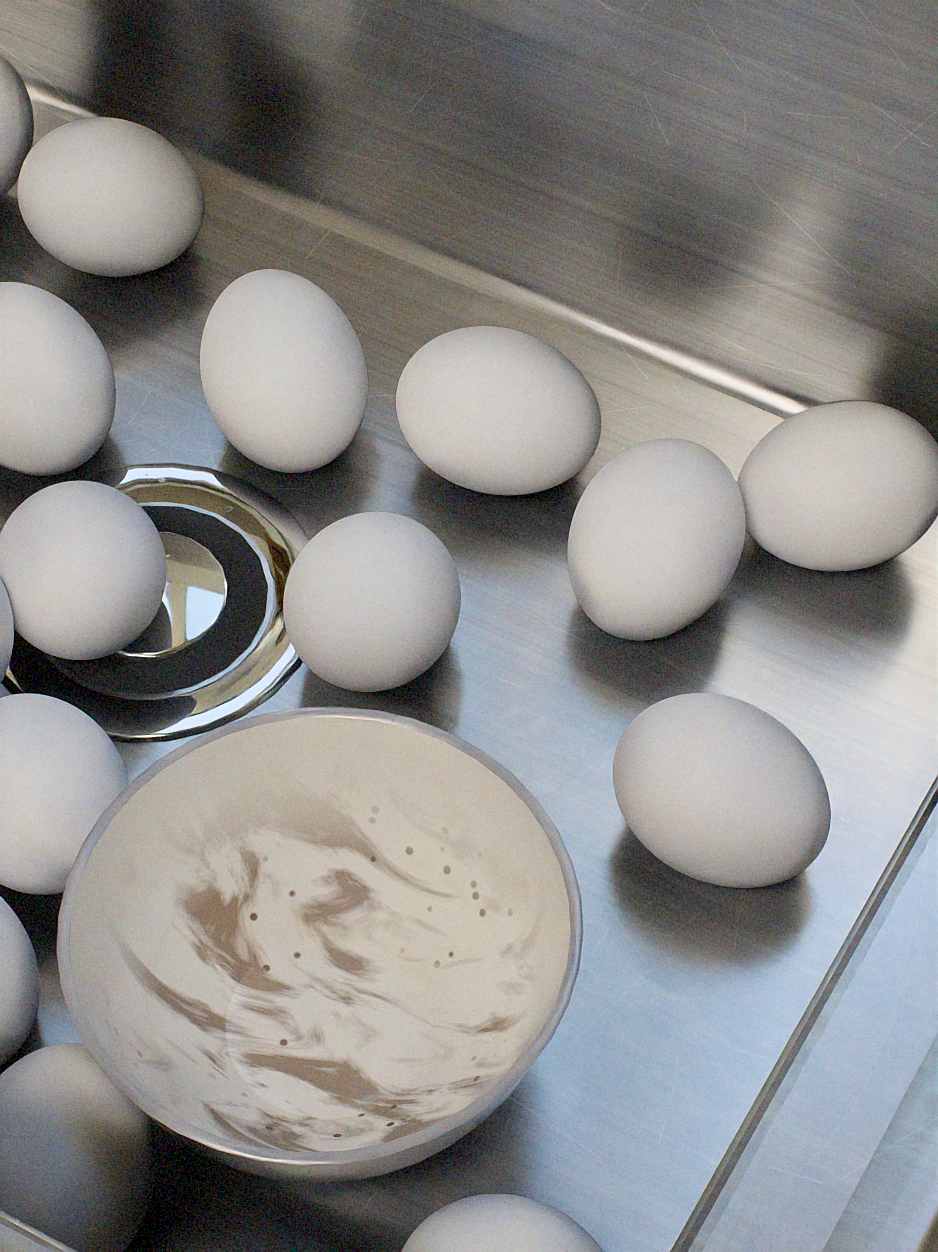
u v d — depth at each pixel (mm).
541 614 760
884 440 736
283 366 756
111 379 775
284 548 772
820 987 503
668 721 691
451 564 731
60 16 848
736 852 683
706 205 768
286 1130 654
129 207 797
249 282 768
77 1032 689
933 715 741
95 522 722
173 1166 668
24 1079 635
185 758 666
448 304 825
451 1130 610
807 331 781
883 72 707
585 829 721
